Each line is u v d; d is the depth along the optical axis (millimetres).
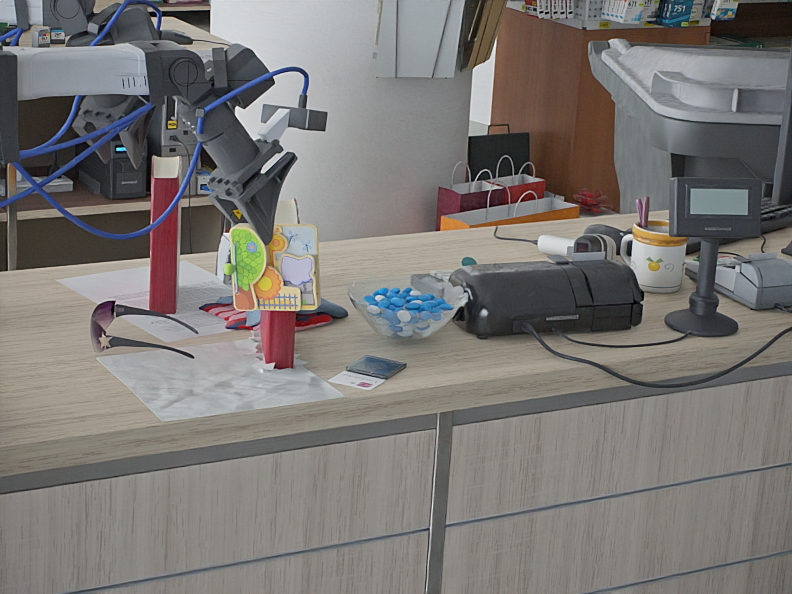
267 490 2461
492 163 6569
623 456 2749
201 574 2449
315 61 5864
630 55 4350
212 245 5196
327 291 2912
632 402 2727
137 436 2326
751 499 2906
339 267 3041
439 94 6034
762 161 3880
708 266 2811
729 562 2922
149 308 2750
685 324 2815
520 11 6645
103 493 2342
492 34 6174
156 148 4981
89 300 2800
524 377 2597
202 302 2821
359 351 2648
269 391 2470
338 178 5972
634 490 2779
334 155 5949
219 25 6078
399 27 5781
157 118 4954
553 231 3334
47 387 2439
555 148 6531
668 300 2971
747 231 2785
